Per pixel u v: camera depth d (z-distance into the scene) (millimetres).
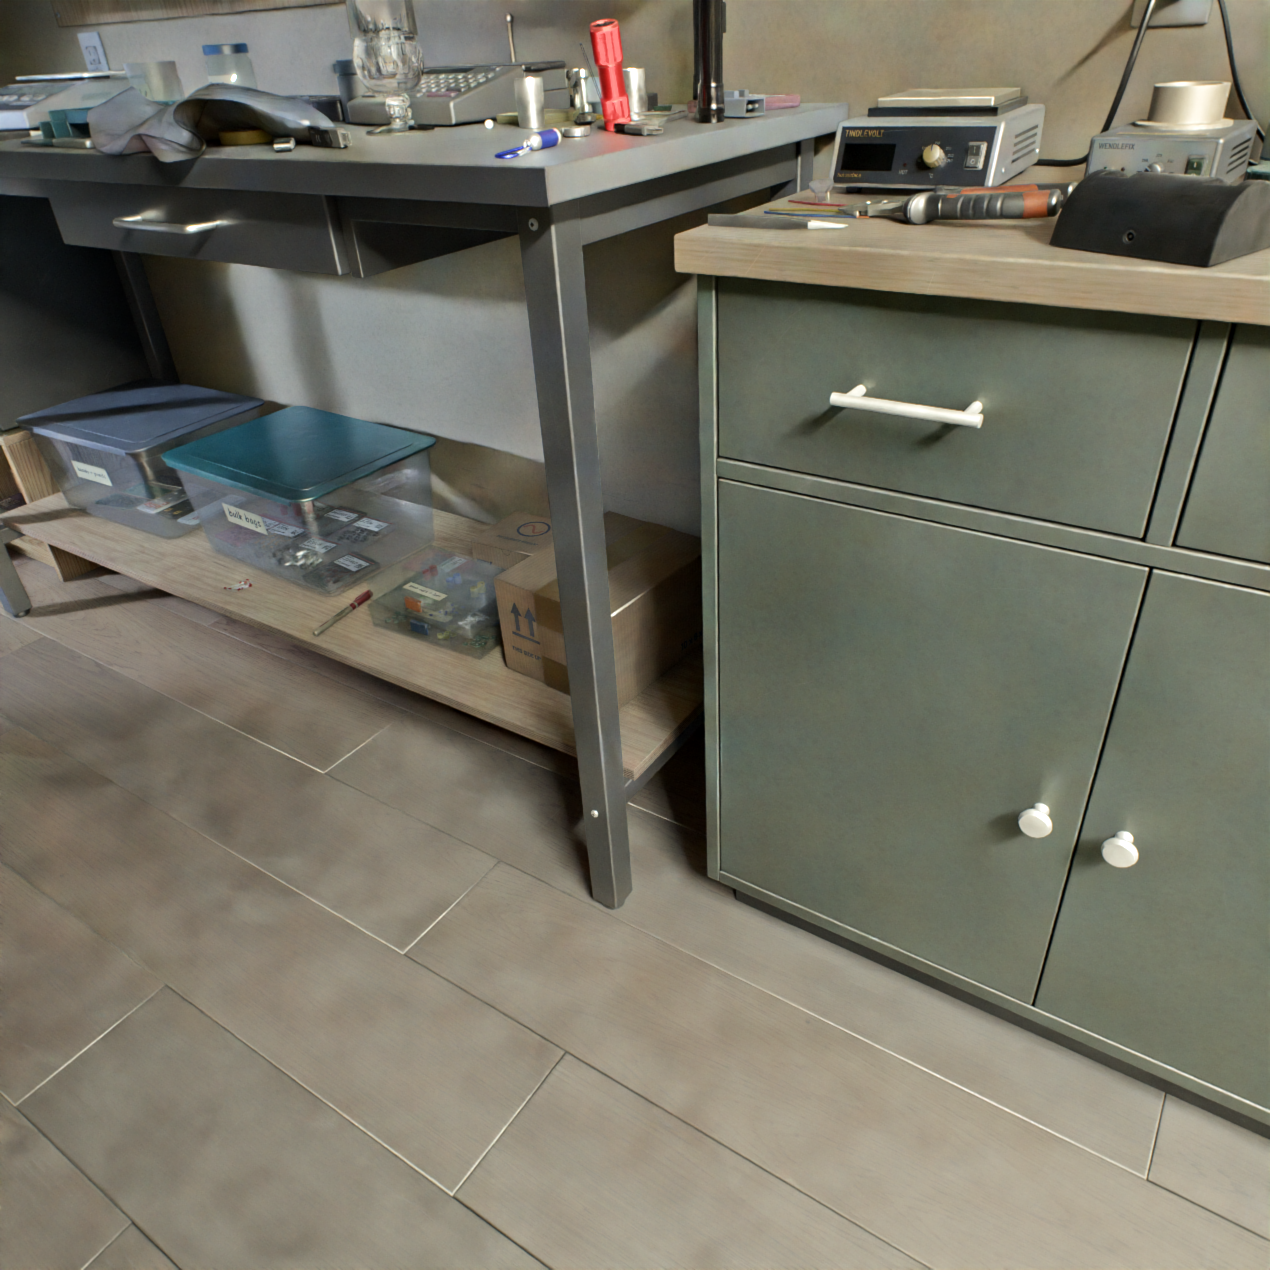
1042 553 770
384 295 1719
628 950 1214
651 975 1180
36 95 1389
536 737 1272
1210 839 808
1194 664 745
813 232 773
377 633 1494
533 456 1705
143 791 1521
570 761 1534
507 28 1262
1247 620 707
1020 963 994
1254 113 937
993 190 768
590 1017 1134
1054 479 738
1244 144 837
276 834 1424
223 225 1030
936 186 877
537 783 1493
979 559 803
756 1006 1136
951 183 869
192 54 1697
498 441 1736
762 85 1182
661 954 1206
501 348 1625
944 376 747
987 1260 894
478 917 1271
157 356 2106
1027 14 1000
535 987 1173
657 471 1565
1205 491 683
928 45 1063
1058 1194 941
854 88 1126
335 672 1784
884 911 1069
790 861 1116
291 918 1285
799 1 1114
